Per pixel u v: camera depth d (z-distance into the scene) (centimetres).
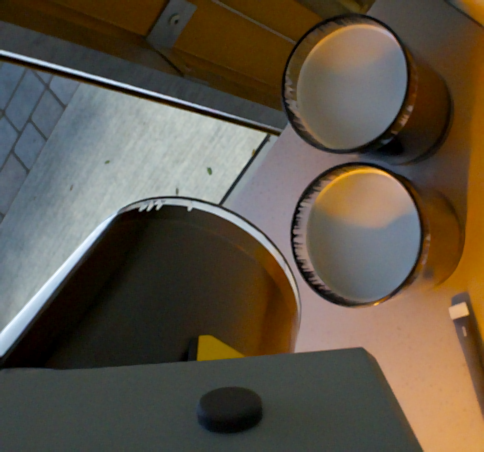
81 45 60.4
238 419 6.1
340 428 6.0
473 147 44.8
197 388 7.0
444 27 46.0
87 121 195.7
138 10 73.6
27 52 56.7
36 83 208.4
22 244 209.0
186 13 78.3
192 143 175.6
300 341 51.1
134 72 67.3
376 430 5.9
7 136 214.7
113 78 65.9
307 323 50.9
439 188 45.9
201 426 6.2
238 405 6.2
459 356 44.8
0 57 67.8
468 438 44.2
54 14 68.4
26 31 55.2
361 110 40.1
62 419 6.5
